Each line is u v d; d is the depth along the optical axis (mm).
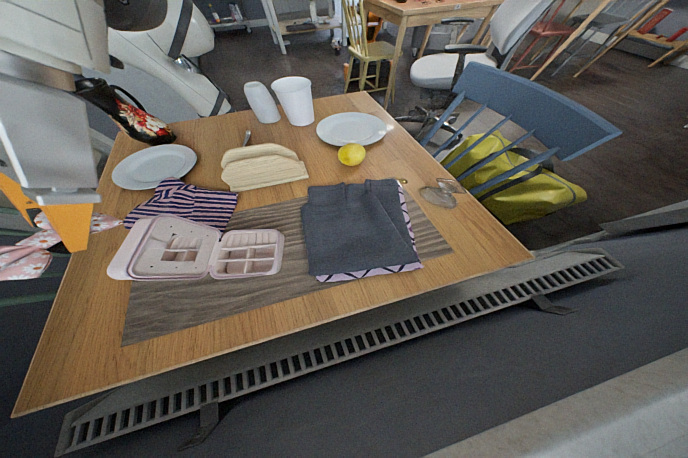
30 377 223
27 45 89
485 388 208
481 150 1034
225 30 3229
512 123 1591
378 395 244
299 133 463
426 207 336
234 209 346
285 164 328
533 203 871
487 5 1121
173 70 417
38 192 124
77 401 599
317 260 262
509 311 382
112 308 262
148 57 379
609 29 2339
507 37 827
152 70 402
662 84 1855
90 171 136
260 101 431
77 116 114
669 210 674
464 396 205
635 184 1210
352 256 261
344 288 266
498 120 1620
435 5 1063
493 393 198
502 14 927
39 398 213
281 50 2553
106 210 354
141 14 153
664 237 605
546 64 1707
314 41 2806
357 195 343
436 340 346
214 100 497
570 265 388
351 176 381
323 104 532
